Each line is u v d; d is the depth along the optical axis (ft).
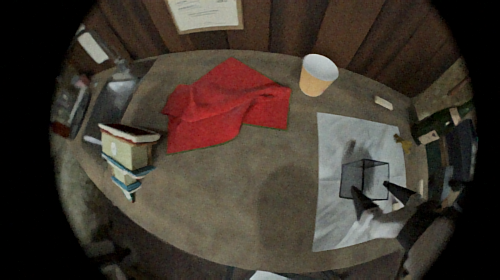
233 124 0.902
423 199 0.313
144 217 0.683
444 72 0.511
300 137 0.950
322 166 0.875
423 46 0.512
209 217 0.743
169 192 0.782
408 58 0.746
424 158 0.878
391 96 1.157
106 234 2.108
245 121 0.978
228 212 0.763
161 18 0.834
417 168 0.842
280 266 0.625
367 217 0.373
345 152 0.911
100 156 0.816
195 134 0.935
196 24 0.963
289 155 0.903
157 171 0.829
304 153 0.909
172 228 0.686
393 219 0.296
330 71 0.944
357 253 0.620
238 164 0.876
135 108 1.030
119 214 2.805
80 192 1.472
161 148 0.895
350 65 1.186
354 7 0.605
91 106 1.080
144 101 1.058
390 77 1.092
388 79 1.132
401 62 0.840
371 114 1.044
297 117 1.005
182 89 1.082
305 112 1.022
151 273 2.000
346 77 1.193
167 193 0.778
